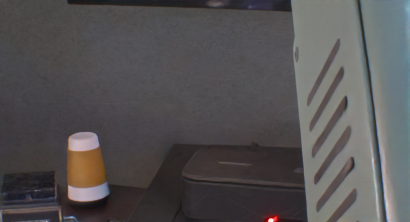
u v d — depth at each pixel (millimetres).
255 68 1408
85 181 1232
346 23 177
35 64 1533
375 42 166
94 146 1235
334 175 184
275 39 1383
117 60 1480
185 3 1324
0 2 1519
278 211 985
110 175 1553
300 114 218
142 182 1537
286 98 1407
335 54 185
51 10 1491
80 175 1231
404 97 156
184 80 1453
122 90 1494
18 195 972
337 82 183
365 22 169
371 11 169
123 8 1448
